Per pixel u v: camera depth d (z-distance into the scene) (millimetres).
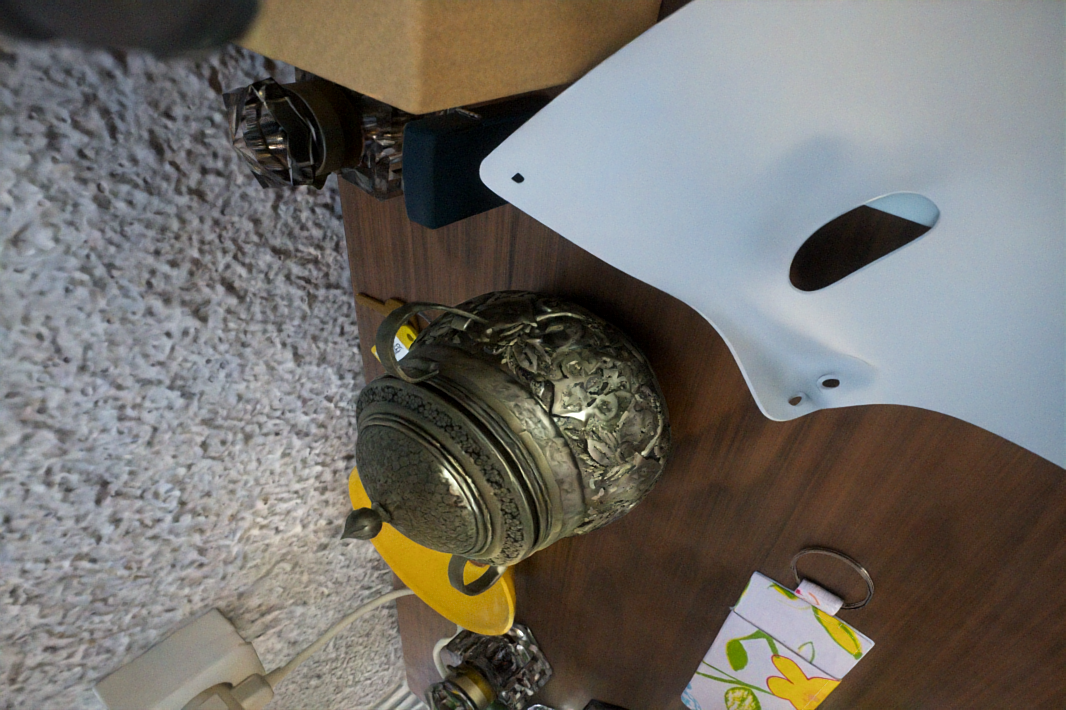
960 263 162
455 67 145
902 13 124
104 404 325
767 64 157
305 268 374
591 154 186
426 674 685
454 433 202
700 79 167
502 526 210
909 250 165
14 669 366
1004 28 112
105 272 293
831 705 298
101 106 260
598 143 184
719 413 252
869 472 224
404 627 651
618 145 184
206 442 385
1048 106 119
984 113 131
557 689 487
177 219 305
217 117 295
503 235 278
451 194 215
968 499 206
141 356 327
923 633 244
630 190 191
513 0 146
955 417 195
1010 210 145
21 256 266
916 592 236
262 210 335
